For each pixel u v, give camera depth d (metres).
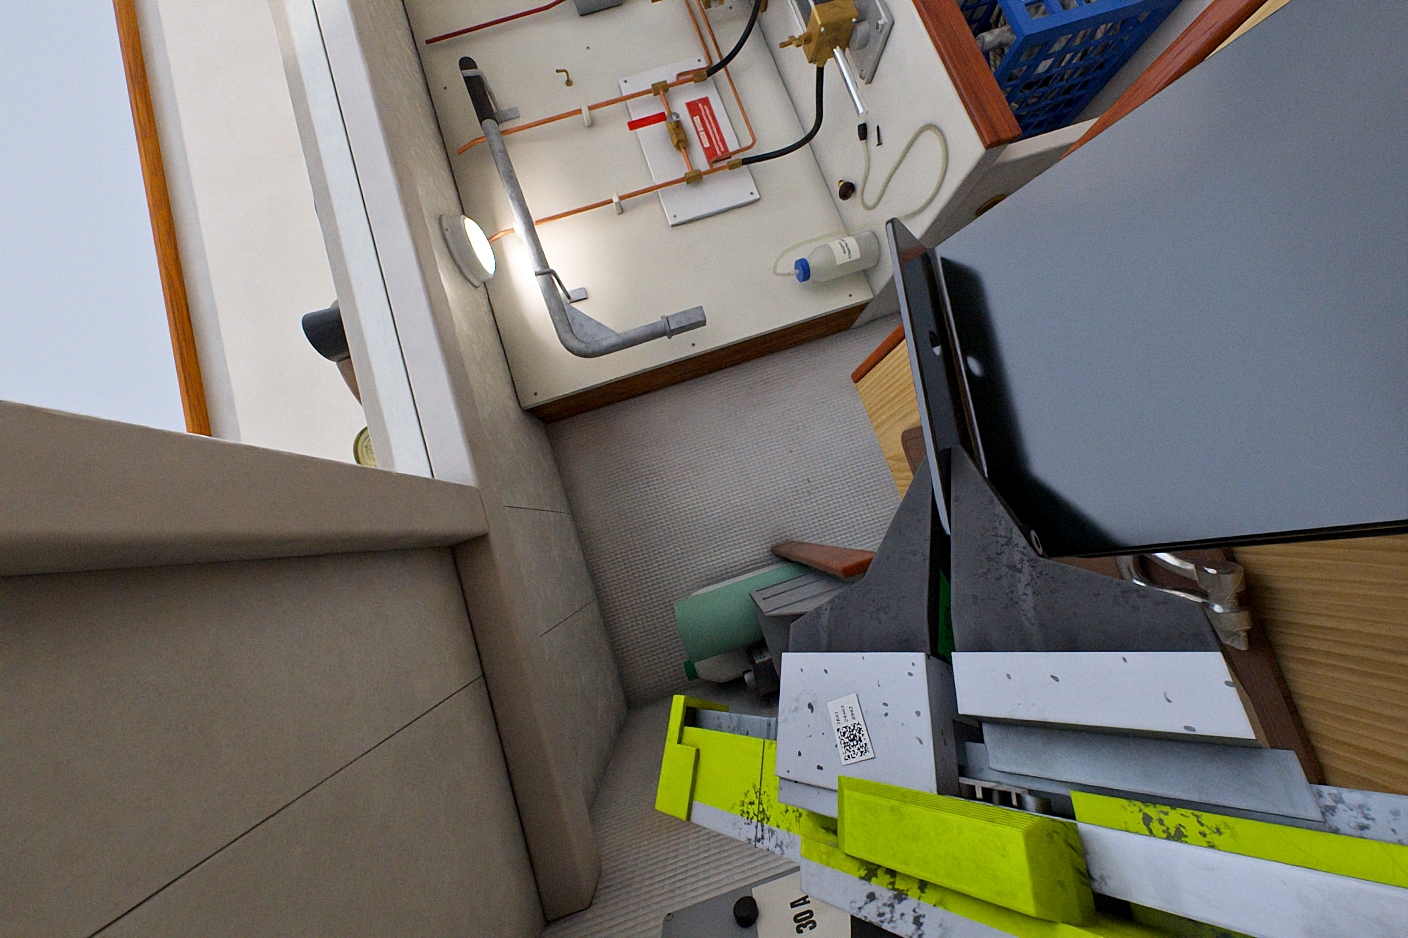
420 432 0.550
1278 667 0.199
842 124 0.908
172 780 0.223
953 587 0.101
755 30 1.104
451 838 0.386
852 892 0.077
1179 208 0.111
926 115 0.691
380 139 0.610
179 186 1.306
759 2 0.966
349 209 0.595
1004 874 0.063
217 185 1.306
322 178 0.602
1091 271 0.124
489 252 0.926
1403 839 0.058
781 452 1.121
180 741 0.231
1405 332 0.081
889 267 0.912
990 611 0.092
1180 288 0.108
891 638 0.104
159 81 1.359
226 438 1.195
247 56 1.370
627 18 1.111
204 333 1.239
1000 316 0.143
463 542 0.530
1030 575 0.092
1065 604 0.084
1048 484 0.124
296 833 0.269
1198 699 0.066
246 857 0.242
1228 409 0.098
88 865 0.188
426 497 0.425
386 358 0.564
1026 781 0.086
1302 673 0.191
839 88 0.879
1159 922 0.066
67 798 0.189
